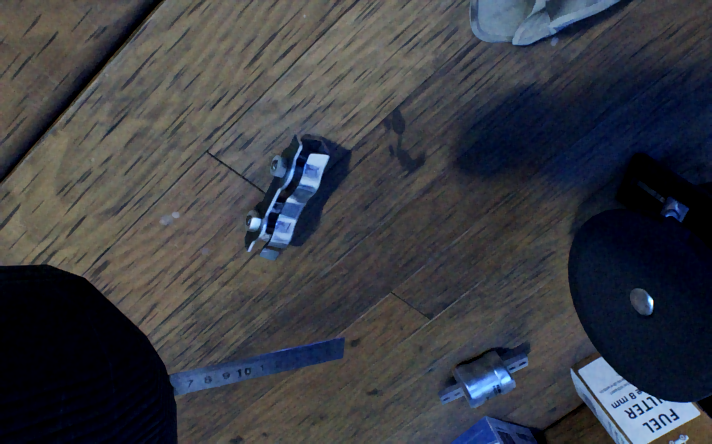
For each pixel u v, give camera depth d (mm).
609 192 280
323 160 187
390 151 216
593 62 220
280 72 179
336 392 321
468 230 264
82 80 163
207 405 287
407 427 382
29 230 187
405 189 232
